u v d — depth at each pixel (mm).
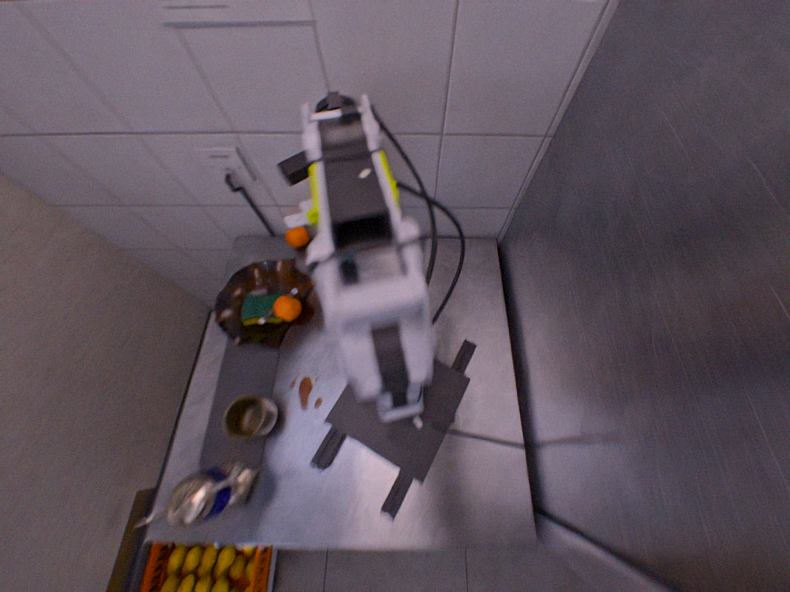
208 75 460
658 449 295
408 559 1225
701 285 253
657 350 299
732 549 223
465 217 768
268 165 621
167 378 1116
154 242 883
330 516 550
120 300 926
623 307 348
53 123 532
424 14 390
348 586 1186
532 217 610
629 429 335
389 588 1184
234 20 395
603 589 374
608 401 372
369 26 403
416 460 558
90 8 382
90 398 837
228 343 687
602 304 386
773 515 198
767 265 205
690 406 262
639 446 320
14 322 666
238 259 787
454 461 590
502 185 666
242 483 544
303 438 606
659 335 297
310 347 687
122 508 932
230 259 787
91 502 837
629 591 330
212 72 456
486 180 653
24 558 679
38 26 398
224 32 409
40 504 714
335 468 584
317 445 601
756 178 212
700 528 249
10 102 495
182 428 612
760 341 209
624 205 347
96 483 852
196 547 1044
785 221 195
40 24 396
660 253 296
